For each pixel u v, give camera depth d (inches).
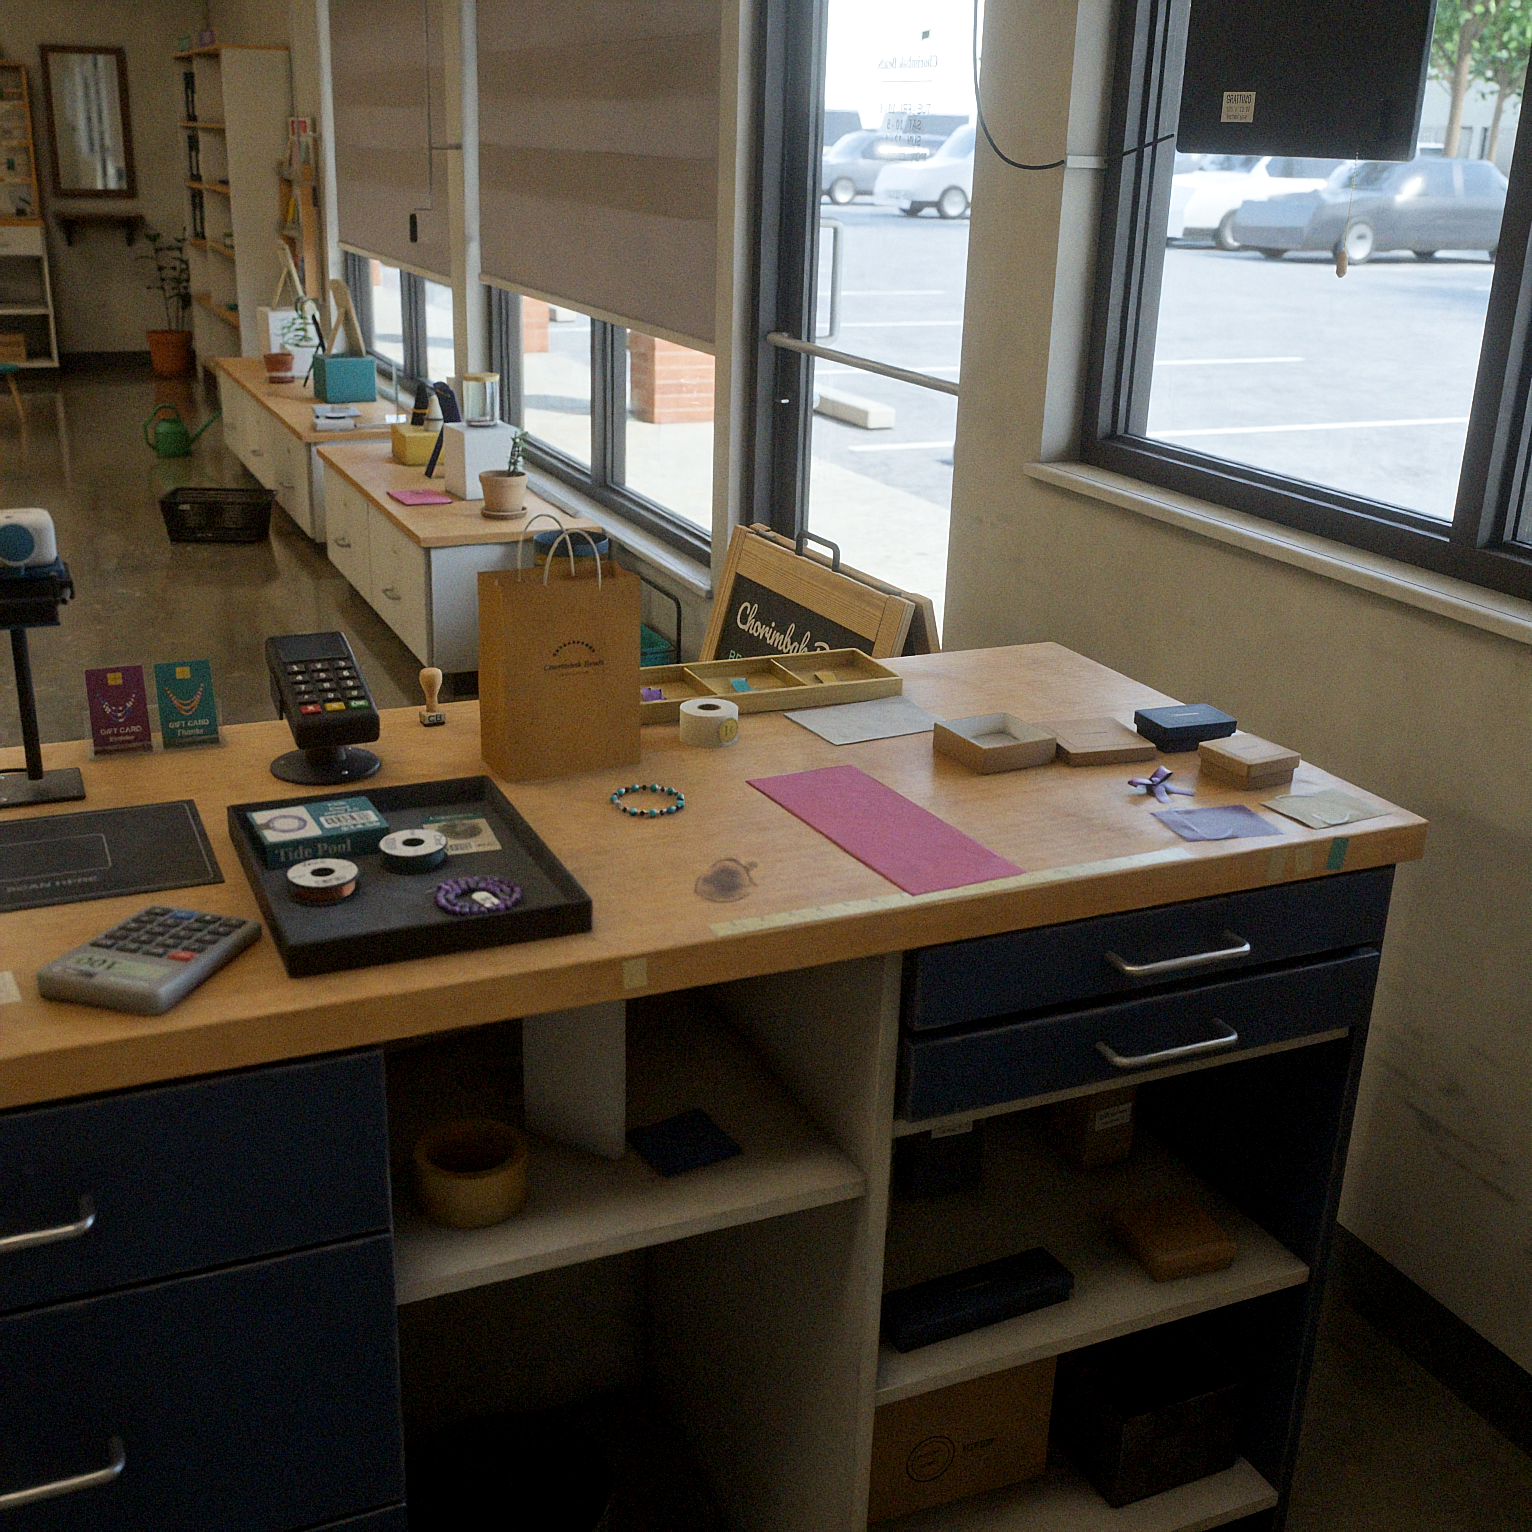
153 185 420.73
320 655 66.71
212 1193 49.93
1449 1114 87.82
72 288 420.84
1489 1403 87.39
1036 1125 82.76
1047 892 58.85
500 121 219.27
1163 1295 70.83
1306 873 63.57
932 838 62.15
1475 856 84.30
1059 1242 74.04
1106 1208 76.49
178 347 415.90
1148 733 72.52
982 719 72.11
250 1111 49.58
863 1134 61.14
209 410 373.10
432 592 187.88
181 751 68.41
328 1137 50.87
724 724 70.41
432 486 210.48
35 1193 47.75
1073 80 106.67
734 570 117.52
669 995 73.72
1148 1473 75.50
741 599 116.85
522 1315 83.95
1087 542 110.79
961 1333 68.10
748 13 148.59
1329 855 63.73
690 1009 72.60
